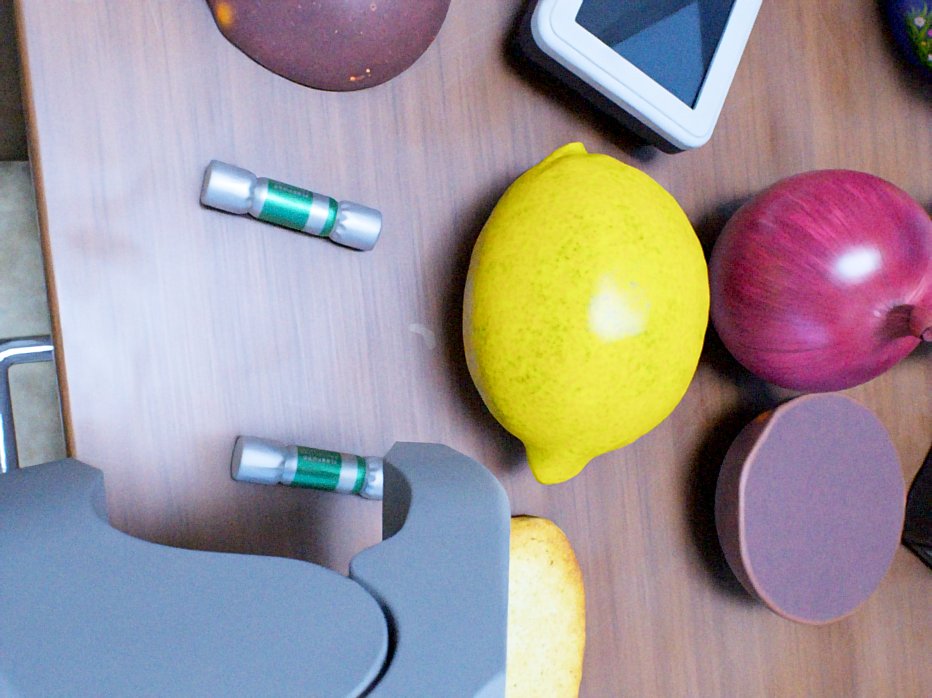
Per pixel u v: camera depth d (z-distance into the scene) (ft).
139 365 0.817
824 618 1.046
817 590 1.043
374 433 0.918
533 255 0.796
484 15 0.979
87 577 0.406
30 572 0.408
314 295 0.891
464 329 0.878
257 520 0.864
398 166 0.933
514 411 0.832
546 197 0.815
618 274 0.778
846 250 0.905
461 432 0.962
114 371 0.808
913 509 1.247
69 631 0.364
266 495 0.868
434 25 0.898
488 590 0.405
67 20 0.794
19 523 0.461
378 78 0.898
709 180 1.117
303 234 0.887
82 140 0.798
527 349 0.794
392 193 0.929
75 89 0.796
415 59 0.917
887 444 1.095
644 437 1.069
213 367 0.847
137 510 0.815
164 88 0.830
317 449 0.863
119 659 0.347
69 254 0.792
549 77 1.005
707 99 0.982
